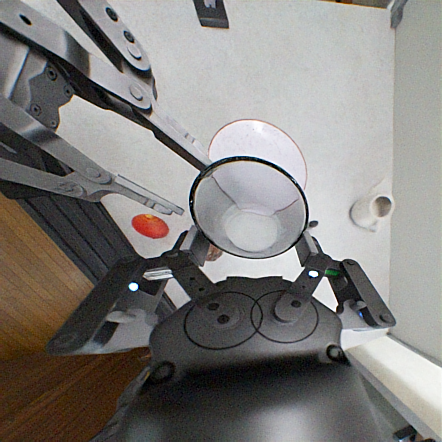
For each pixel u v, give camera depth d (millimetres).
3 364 785
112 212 351
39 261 854
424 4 312
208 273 453
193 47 296
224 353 50
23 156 251
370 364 748
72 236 320
